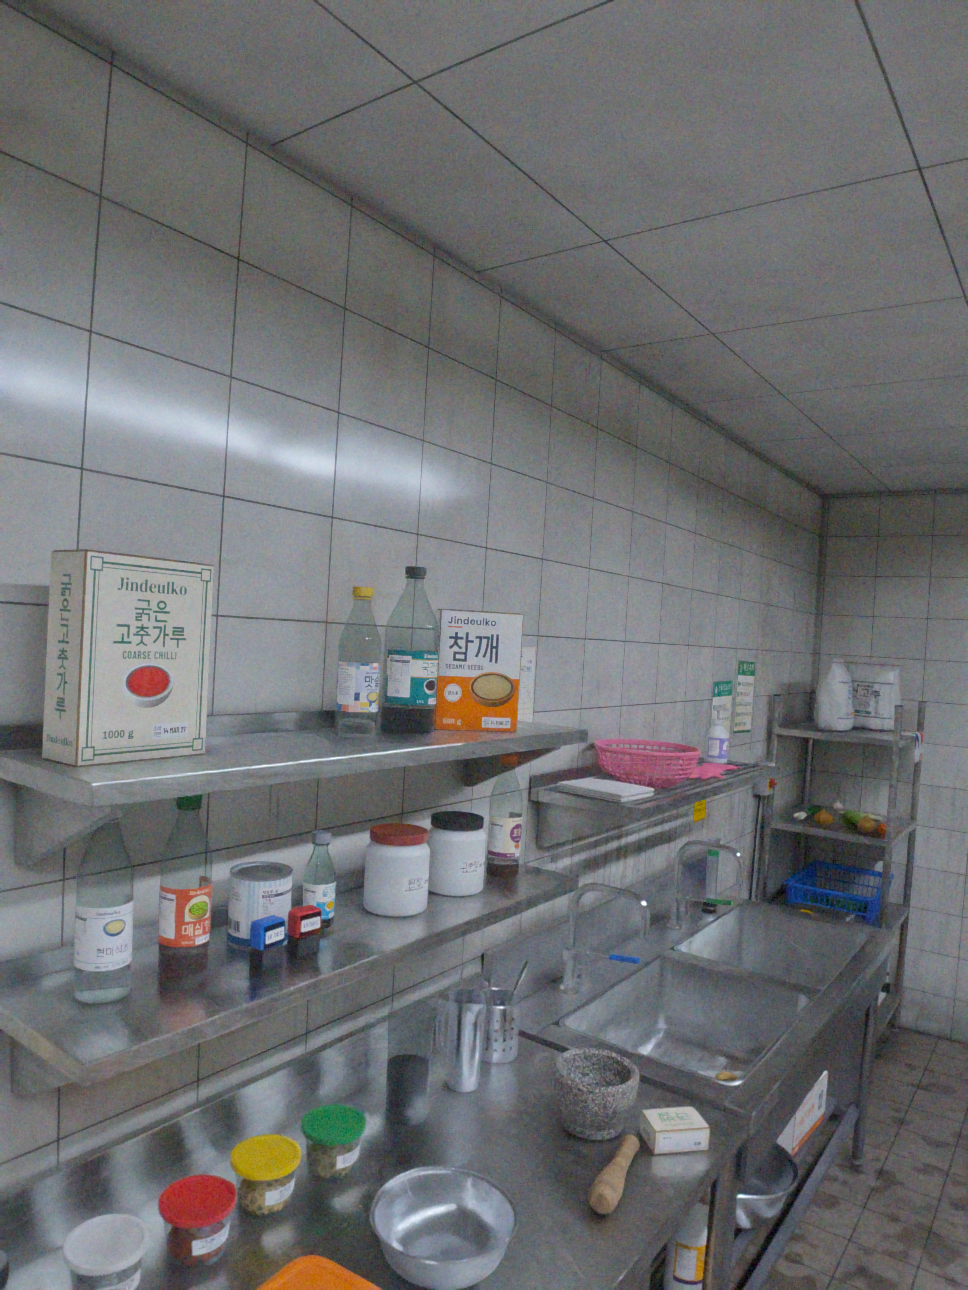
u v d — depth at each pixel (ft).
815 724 12.454
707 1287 5.496
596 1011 7.409
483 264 6.221
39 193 3.753
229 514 4.719
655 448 8.999
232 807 4.853
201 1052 4.762
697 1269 6.518
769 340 7.389
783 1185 7.879
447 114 4.393
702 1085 5.979
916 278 5.945
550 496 7.383
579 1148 5.143
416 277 5.833
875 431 10.128
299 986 4.060
